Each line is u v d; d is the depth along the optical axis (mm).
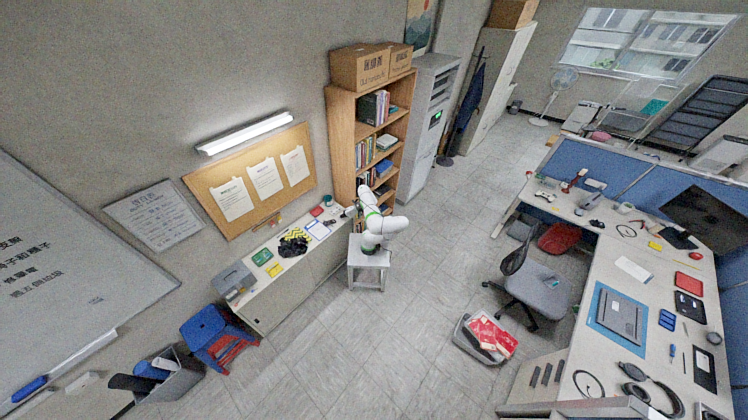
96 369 1458
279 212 1945
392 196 2996
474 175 3752
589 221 2102
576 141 2241
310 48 1426
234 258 1847
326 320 2267
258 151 1508
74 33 783
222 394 1889
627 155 2051
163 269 1449
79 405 1497
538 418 1401
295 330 2210
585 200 2154
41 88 789
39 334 1132
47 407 1352
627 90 4027
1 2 667
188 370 1757
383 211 3072
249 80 1262
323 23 1406
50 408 1368
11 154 812
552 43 4327
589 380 1312
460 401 1828
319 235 2053
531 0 2715
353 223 2297
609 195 2293
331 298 2415
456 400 1833
